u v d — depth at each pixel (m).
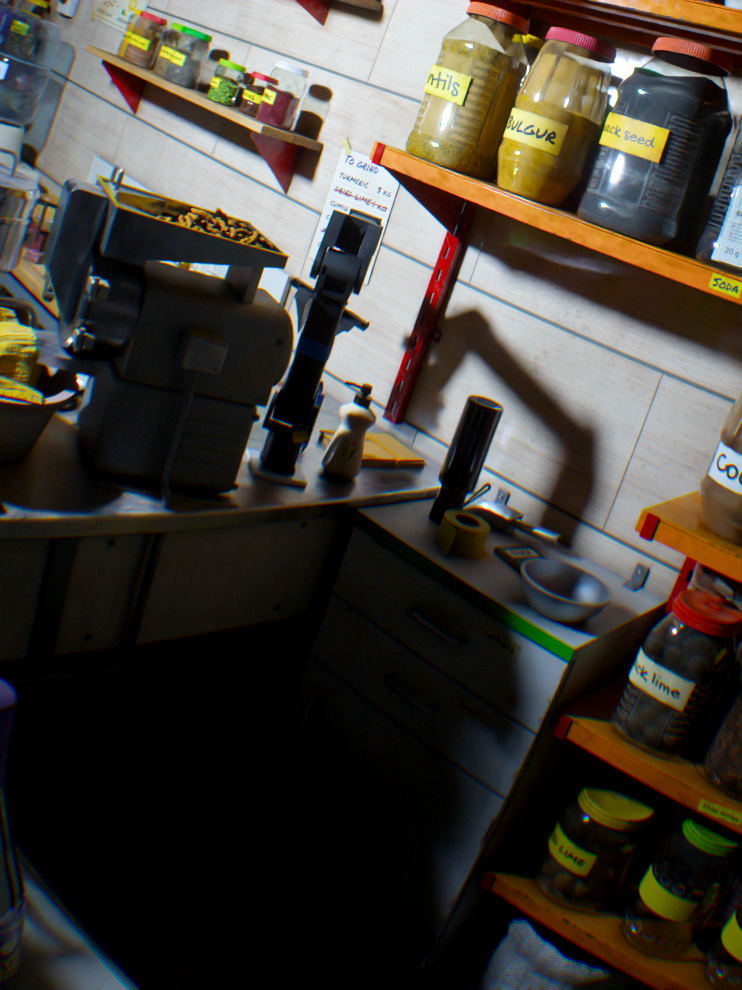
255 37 2.471
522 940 1.114
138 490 1.178
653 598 1.476
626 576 1.539
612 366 1.682
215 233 1.304
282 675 1.808
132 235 1.173
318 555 1.474
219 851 1.353
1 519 0.940
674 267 1.339
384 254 2.034
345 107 2.219
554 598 1.261
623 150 1.451
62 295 1.173
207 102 2.190
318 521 1.458
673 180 1.414
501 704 1.238
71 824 1.080
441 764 1.250
